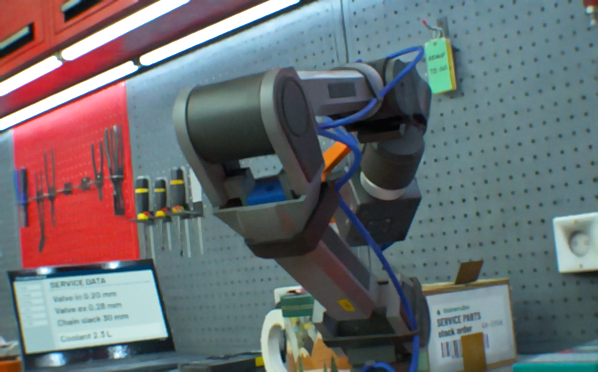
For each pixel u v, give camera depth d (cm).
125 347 207.4
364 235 74.7
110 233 244.5
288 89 66.3
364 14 174.8
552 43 144.5
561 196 143.9
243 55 201.9
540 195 146.8
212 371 153.3
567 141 142.9
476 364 133.9
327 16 182.3
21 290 203.5
